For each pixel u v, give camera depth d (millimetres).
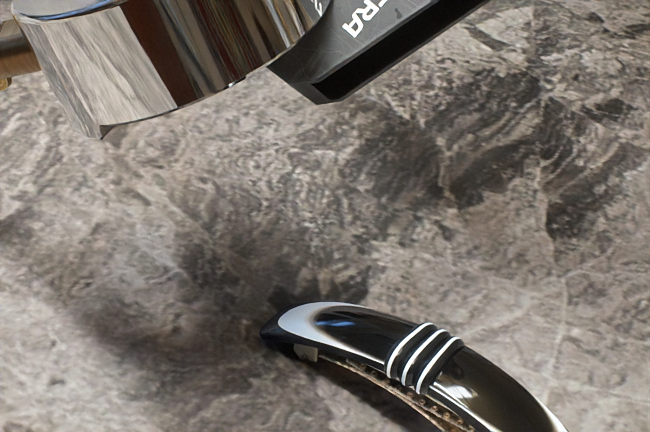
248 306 495
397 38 429
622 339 512
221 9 378
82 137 538
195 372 472
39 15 387
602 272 533
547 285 524
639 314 521
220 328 486
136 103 386
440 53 605
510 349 500
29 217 506
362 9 409
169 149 541
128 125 546
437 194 547
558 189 560
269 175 540
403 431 469
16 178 518
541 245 537
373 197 541
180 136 546
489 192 552
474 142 571
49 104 547
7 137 531
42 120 540
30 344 469
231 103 564
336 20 411
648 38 636
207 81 383
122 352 473
